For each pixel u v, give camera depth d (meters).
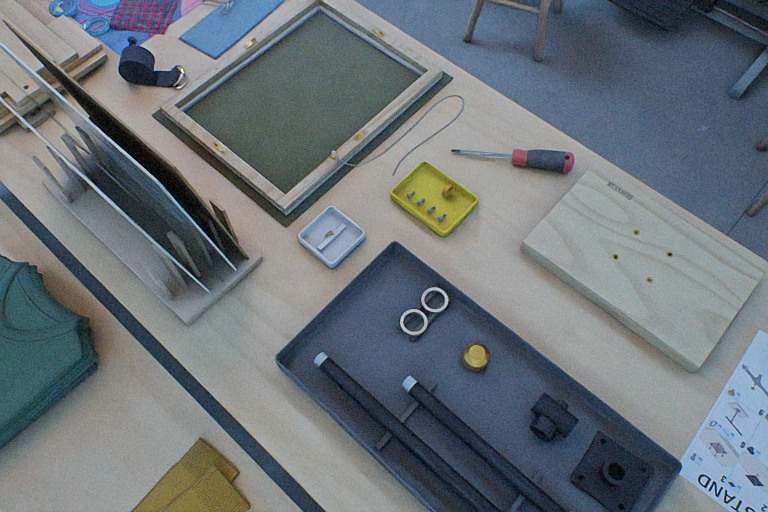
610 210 0.992
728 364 0.902
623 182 1.016
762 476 0.830
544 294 0.956
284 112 1.125
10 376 0.932
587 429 0.858
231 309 0.952
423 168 1.065
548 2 2.208
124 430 0.949
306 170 1.066
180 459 0.925
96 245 1.007
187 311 0.936
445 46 2.443
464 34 2.438
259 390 0.893
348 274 0.977
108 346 1.012
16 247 1.100
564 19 2.503
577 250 0.959
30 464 0.928
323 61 1.182
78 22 1.244
